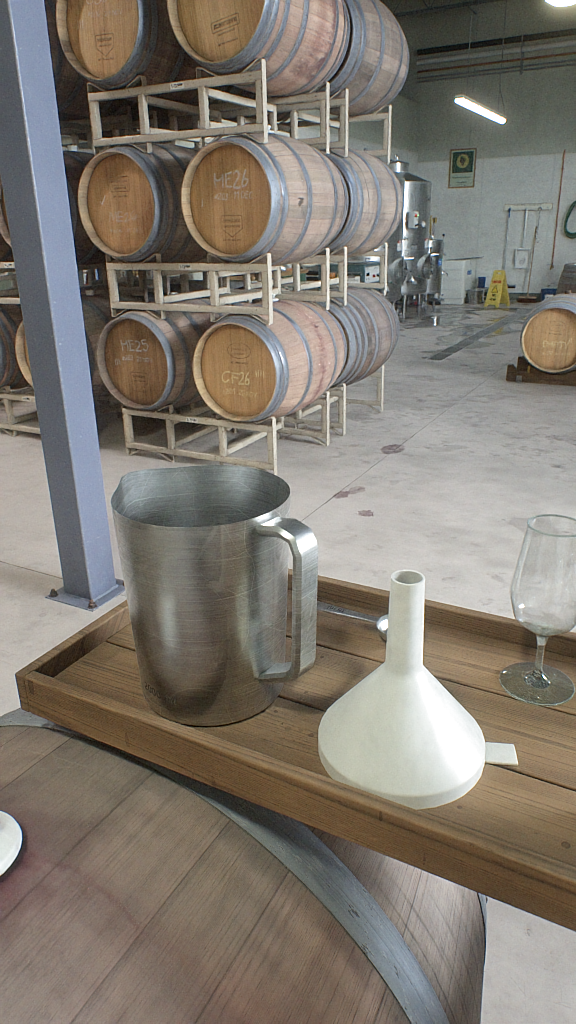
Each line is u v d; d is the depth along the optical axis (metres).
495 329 9.885
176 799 0.588
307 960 0.527
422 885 0.662
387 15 4.353
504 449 4.688
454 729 0.524
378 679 0.534
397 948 0.589
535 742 0.565
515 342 8.777
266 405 4.060
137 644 0.593
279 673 0.571
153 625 0.560
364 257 9.434
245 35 3.417
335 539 3.406
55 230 2.417
